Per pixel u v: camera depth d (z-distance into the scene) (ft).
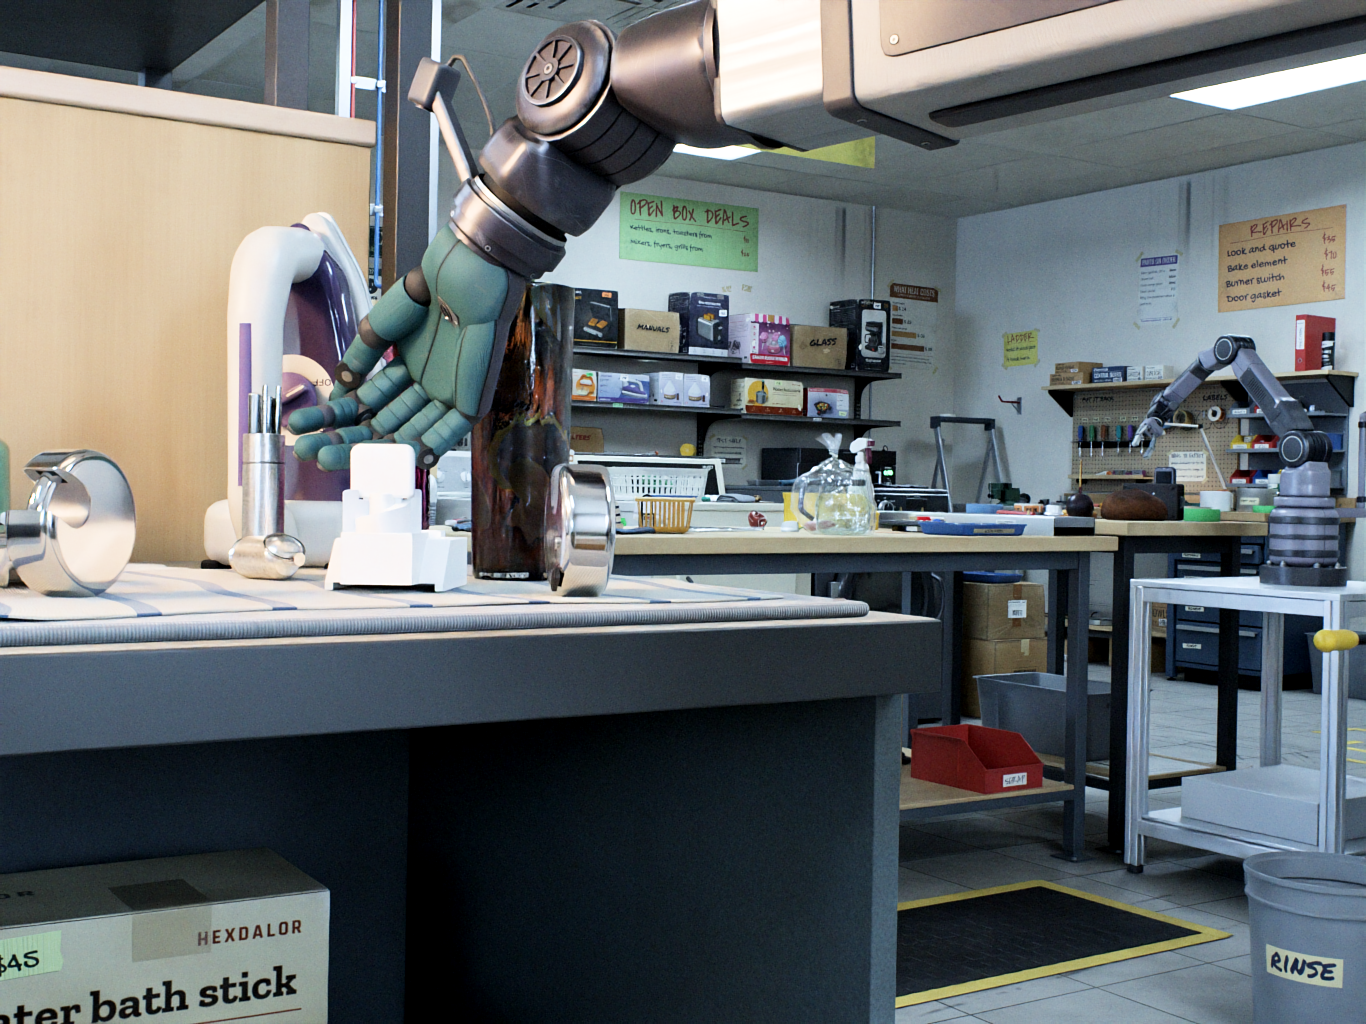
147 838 4.029
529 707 2.276
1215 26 1.941
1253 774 13.503
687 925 3.230
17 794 3.861
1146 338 31.026
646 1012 3.357
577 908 3.608
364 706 2.142
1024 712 15.565
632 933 3.408
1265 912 9.241
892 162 29.697
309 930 3.386
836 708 2.838
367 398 2.983
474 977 4.044
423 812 4.320
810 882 2.895
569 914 3.638
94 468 2.422
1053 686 16.378
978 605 22.457
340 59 18.416
